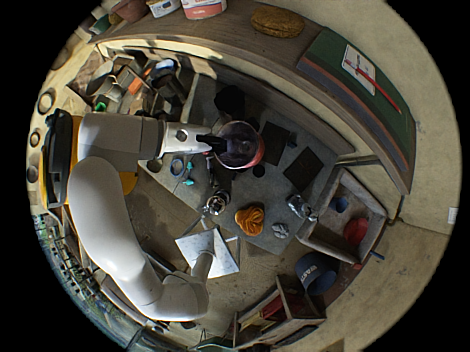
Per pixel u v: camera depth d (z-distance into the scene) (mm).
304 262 1279
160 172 643
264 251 1407
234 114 467
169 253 1389
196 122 657
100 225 74
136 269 113
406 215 514
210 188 642
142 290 111
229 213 638
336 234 866
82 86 839
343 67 138
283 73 166
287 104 553
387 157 152
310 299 1004
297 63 156
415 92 106
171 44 487
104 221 79
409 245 421
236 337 808
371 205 797
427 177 201
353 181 735
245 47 156
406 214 507
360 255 751
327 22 148
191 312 132
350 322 380
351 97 136
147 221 1405
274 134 656
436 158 125
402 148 134
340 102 154
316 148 657
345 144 523
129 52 634
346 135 503
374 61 154
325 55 139
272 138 654
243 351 538
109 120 116
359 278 737
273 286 1379
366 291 543
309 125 597
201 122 657
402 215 569
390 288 329
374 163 429
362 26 98
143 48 540
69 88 614
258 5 166
